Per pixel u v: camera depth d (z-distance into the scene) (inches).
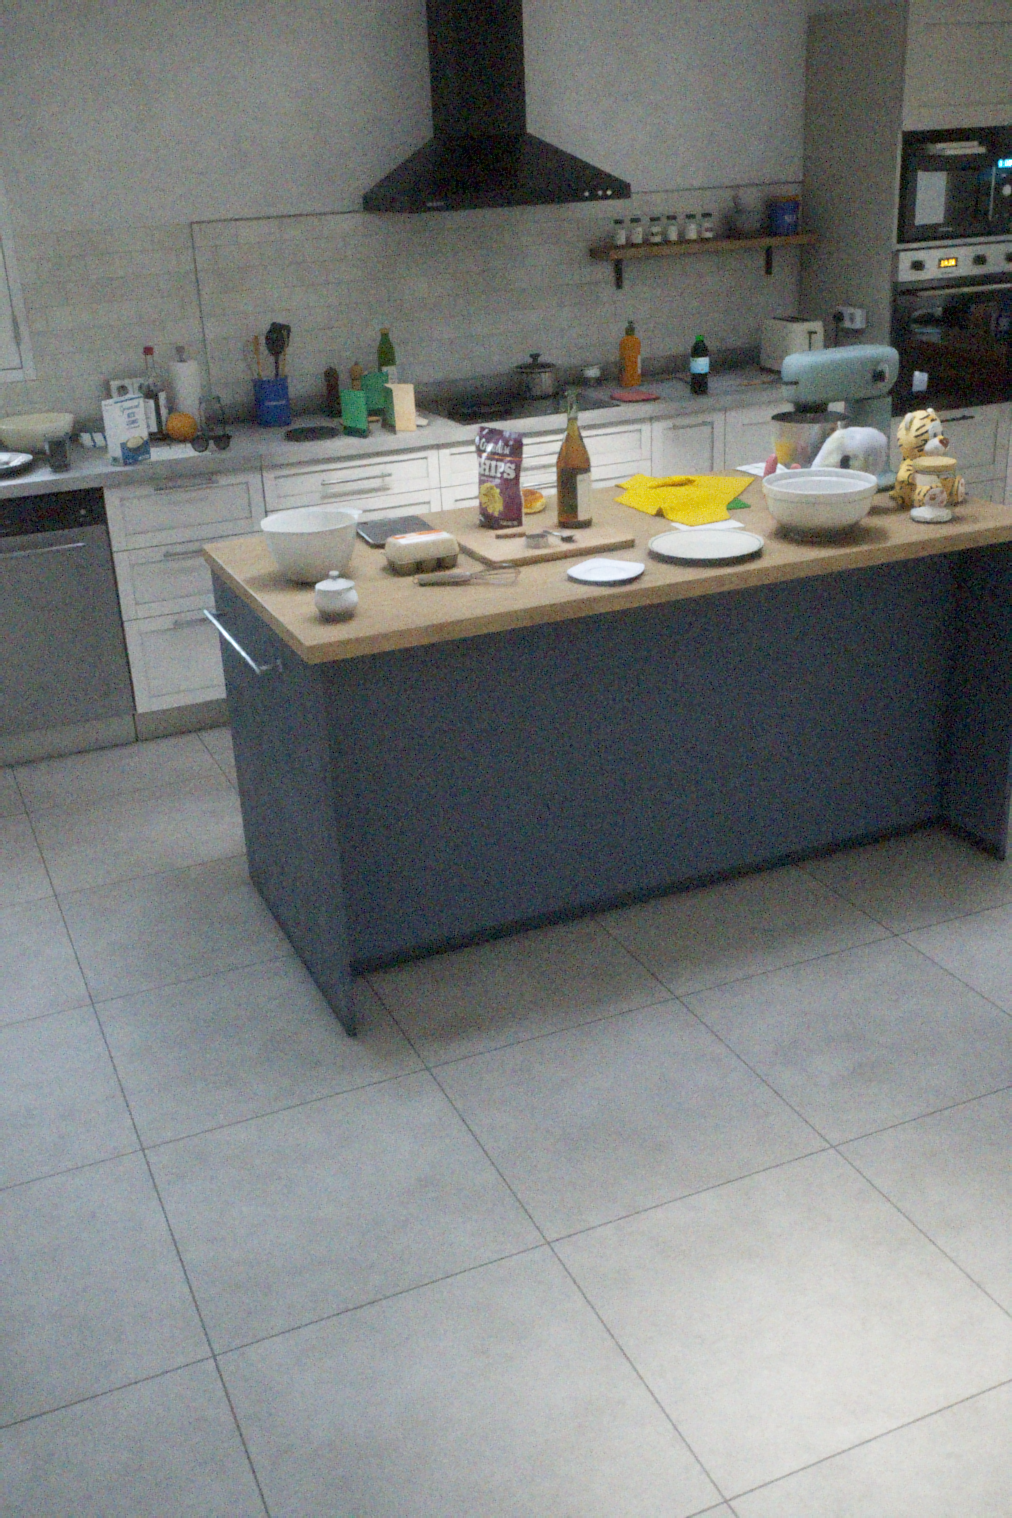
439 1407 90.75
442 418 201.37
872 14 206.03
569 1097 119.17
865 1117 115.08
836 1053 123.10
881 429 151.29
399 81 199.23
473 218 209.37
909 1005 129.22
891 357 148.66
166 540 184.42
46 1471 87.66
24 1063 127.10
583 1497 84.33
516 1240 104.09
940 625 151.42
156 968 140.81
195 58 188.34
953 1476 84.51
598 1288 99.44
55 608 181.91
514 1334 95.98
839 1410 89.18
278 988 136.50
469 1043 126.87
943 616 151.17
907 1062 121.49
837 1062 121.93
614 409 201.82
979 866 152.31
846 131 216.06
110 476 178.25
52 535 178.75
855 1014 128.31
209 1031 130.40
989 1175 108.19
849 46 211.78
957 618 151.61
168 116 189.42
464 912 140.32
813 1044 124.44
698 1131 114.41
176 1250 104.71
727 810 148.72
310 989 136.09
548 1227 105.18
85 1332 97.84
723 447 211.36
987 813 153.33
